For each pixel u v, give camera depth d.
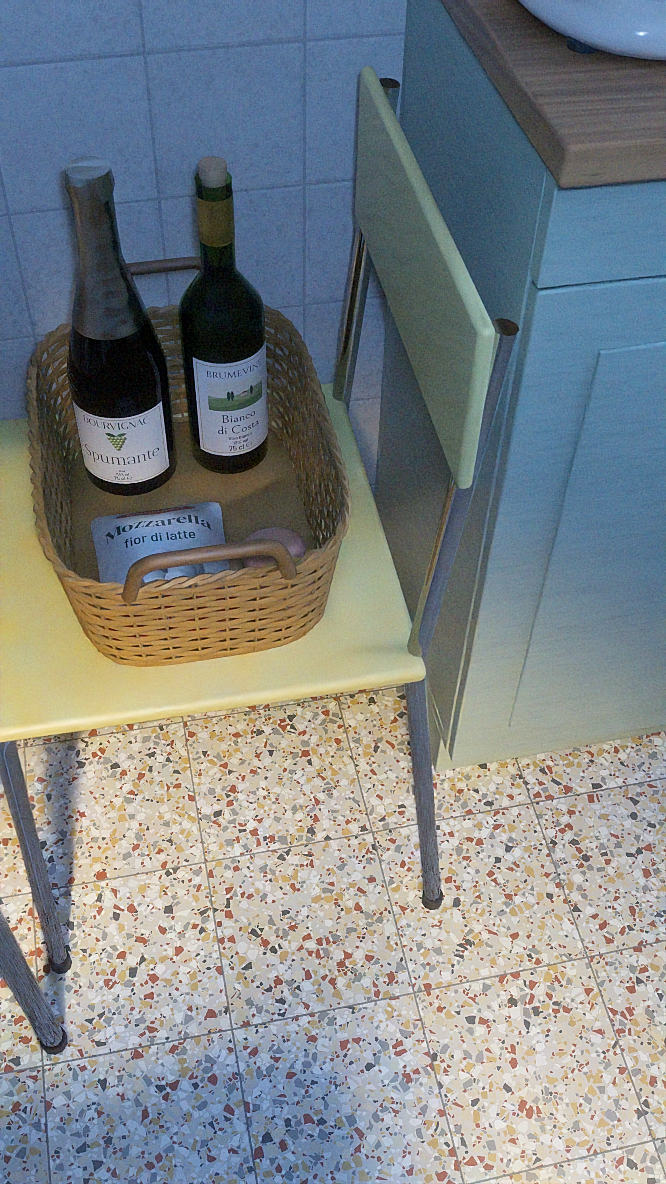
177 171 1.152
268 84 1.103
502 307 0.933
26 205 1.146
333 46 1.088
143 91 1.083
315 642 0.985
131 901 1.323
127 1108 1.176
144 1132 1.162
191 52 1.064
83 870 1.346
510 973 1.276
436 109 1.026
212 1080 1.196
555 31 0.812
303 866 1.355
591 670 1.254
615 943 1.301
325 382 1.401
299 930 1.305
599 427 0.970
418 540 1.344
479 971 1.277
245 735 1.470
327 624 0.998
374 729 1.480
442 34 0.976
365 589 1.024
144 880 1.340
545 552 1.088
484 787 1.428
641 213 0.818
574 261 0.838
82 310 0.946
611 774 1.443
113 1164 1.141
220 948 1.289
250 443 1.078
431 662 1.370
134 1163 1.142
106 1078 1.195
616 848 1.377
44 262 1.198
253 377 1.023
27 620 0.994
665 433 0.992
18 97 1.062
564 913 1.323
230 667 0.967
